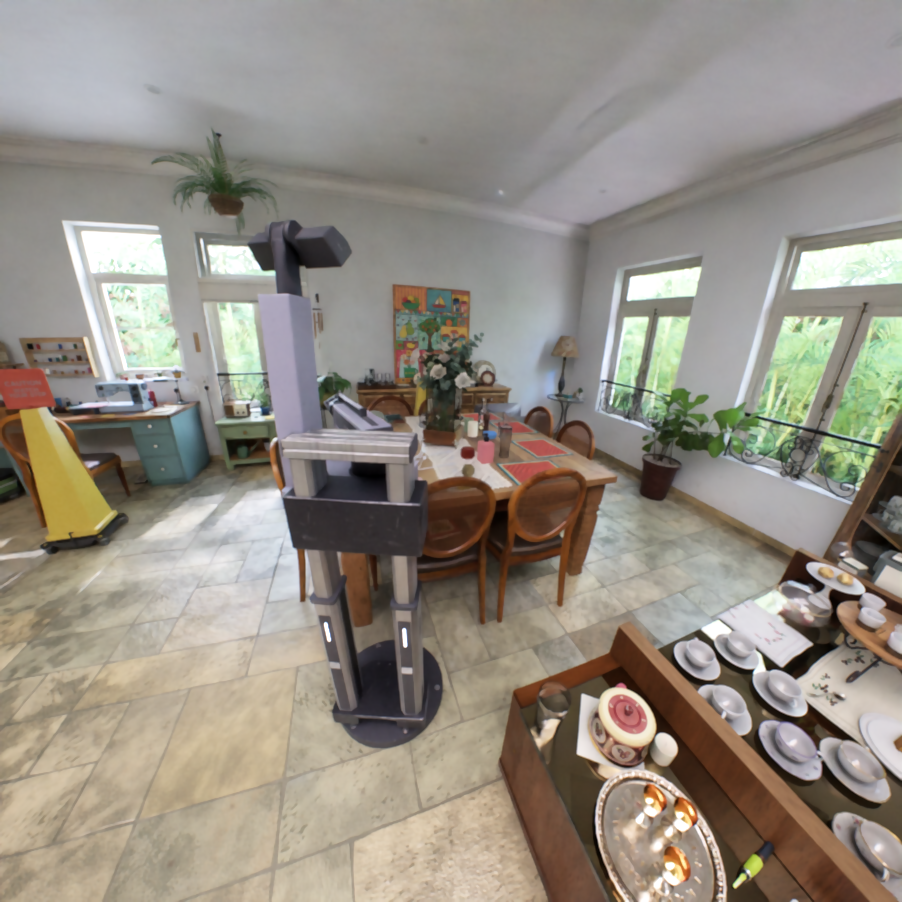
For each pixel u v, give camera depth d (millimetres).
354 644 1109
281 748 1103
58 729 1050
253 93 1844
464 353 1964
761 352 2599
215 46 1485
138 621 1544
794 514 2361
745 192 2441
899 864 522
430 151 2545
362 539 843
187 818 884
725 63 1451
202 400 3391
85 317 2757
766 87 1555
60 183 2368
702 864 562
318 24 1388
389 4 1292
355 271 3491
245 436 3327
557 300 4470
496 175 2913
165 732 1098
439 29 1416
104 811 866
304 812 937
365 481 910
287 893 765
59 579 1740
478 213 3671
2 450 2580
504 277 4099
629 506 3122
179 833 849
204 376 3281
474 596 1940
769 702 861
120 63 1543
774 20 1198
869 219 1786
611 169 2628
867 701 864
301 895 765
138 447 2778
